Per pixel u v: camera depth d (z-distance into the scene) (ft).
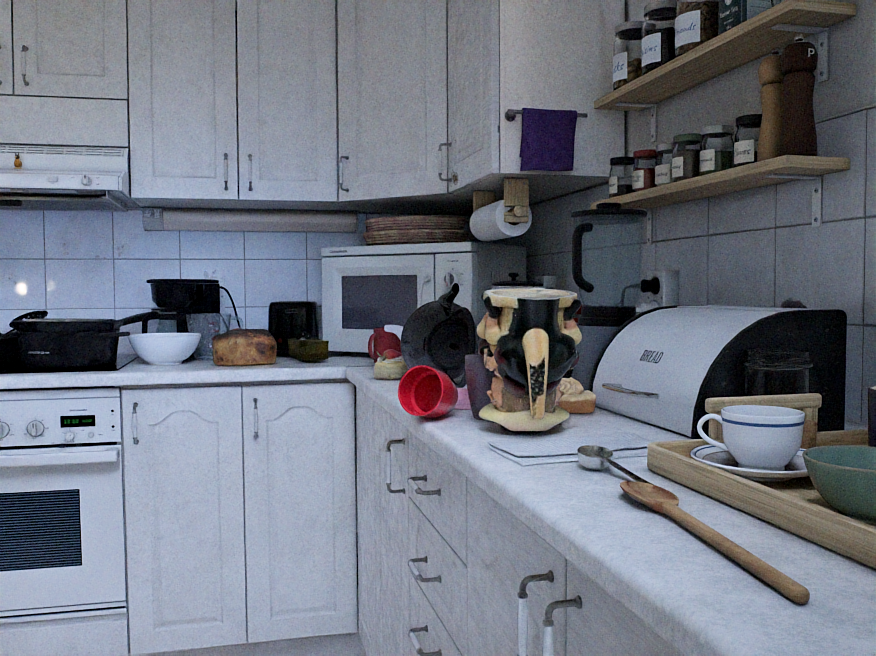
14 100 7.163
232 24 7.588
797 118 3.903
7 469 6.481
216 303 8.169
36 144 7.241
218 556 6.944
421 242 7.821
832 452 2.418
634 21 5.558
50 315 8.321
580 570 2.193
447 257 7.333
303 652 7.383
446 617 4.059
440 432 3.800
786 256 4.411
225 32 7.577
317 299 8.984
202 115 7.564
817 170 3.948
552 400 3.696
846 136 3.950
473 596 3.571
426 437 3.986
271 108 7.714
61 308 8.345
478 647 3.507
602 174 6.215
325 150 7.859
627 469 2.989
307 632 7.152
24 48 7.067
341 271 7.988
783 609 1.672
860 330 3.887
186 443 6.821
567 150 5.927
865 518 2.194
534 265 8.207
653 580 1.852
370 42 7.629
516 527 2.991
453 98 7.026
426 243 7.458
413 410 4.187
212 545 6.916
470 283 7.223
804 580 1.837
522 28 6.002
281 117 7.741
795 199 4.329
